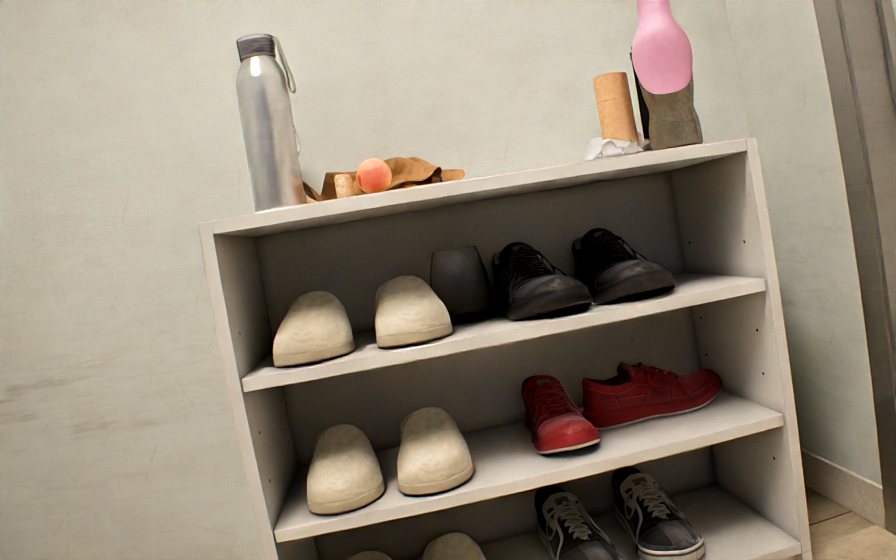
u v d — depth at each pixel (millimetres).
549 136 1220
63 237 1063
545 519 1092
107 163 1078
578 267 1137
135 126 1087
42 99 1056
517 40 1209
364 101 1159
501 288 1091
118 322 1081
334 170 1150
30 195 1053
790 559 999
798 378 1262
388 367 1144
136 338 1086
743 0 1225
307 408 1119
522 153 1211
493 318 1042
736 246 1042
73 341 1066
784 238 1236
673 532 994
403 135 1172
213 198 1112
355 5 1156
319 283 1123
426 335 889
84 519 1066
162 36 1094
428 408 1021
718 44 1283
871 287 1007
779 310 972
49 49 1057
